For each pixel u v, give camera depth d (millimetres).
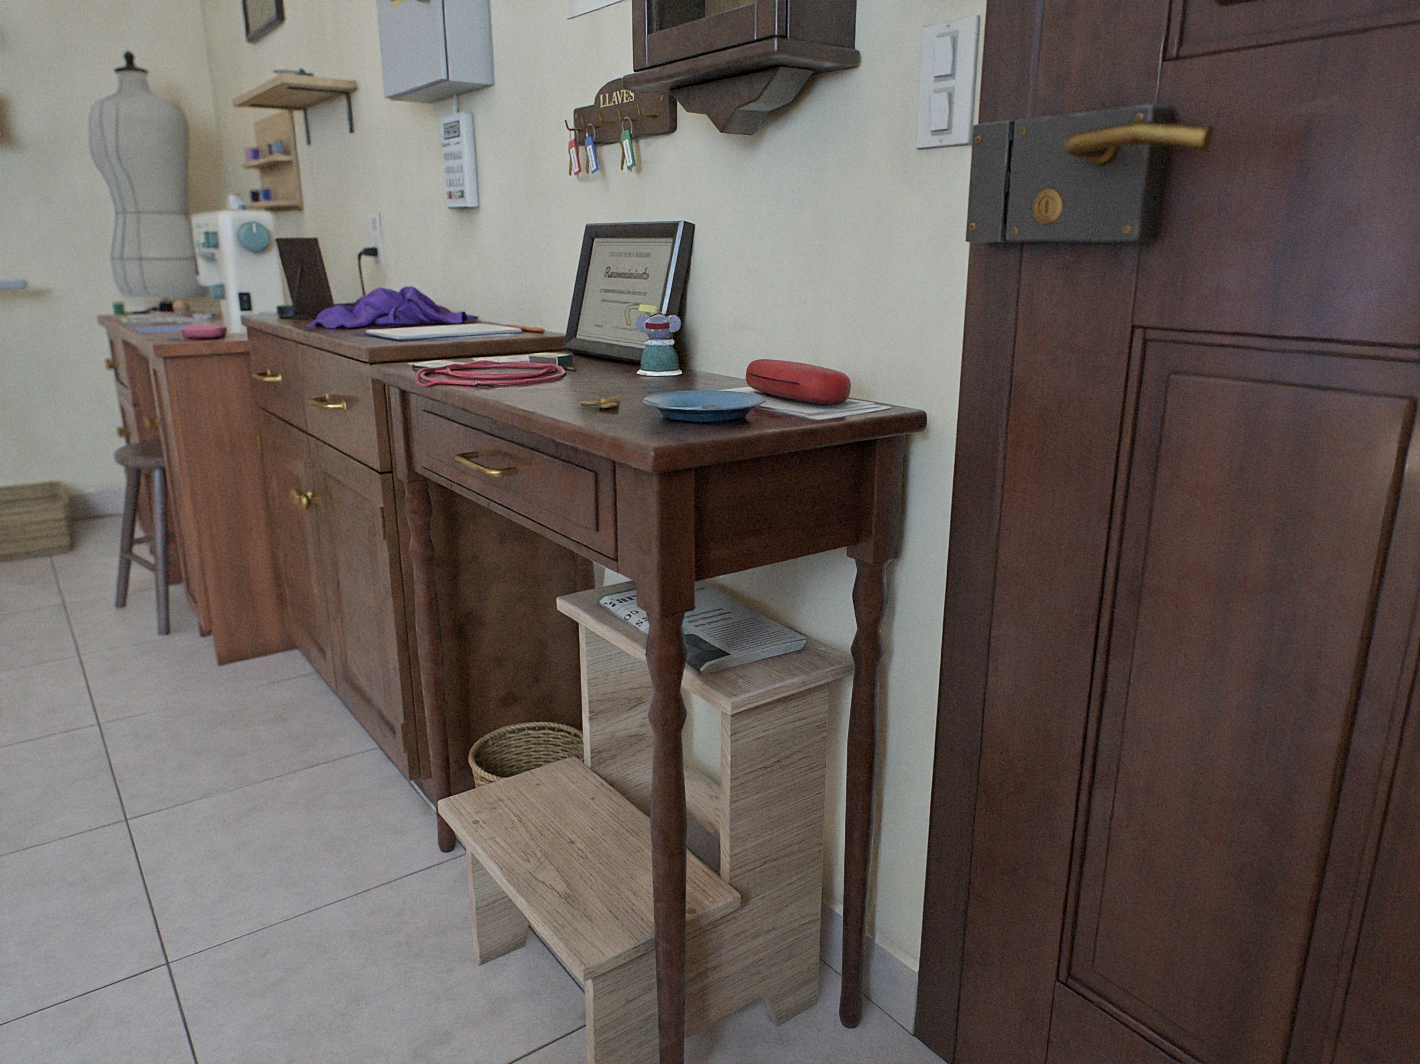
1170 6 793
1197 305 811
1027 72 905
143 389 2771
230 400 2248
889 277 1092
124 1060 1226
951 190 1005
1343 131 707
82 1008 1309
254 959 1398
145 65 3425
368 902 1519
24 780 1863
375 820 1735
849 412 1028
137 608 2740
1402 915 761
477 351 1579
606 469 974
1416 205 679
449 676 1693
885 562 1097
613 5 1435
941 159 1009
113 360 3003
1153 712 907
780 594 1344
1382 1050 790
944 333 1042
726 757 1122
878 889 1279
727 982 1201
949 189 1007
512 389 1193
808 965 1287
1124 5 819
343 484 1732
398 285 2343
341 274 2685
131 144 3014
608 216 1540
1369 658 757
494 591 1707
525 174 1738
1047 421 945
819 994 1334
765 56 1020
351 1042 1253
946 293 1032
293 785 1847
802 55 1024
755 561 1009
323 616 2007
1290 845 824
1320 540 766
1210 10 773
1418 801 739
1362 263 711
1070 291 903
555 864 1196
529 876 1174
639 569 941
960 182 994
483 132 1845
